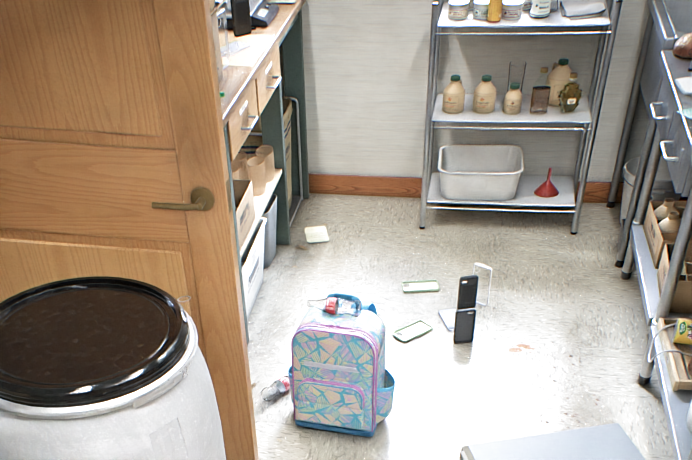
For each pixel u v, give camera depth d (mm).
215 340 2499
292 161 4272
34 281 2481
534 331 3407
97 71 2070
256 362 3305
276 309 3595
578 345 3323
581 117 3720
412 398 3102
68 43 2042
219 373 2574
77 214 2315
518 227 4078
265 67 3292
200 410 1768
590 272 3737
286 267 3864
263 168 3553
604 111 3982
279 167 3787
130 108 2111
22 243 2407
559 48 3852
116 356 1669
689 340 2792
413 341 3382
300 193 4354
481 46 3894
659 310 2930
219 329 2472
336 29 3949
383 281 3744
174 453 1727
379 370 2838
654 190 3815
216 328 2472
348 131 4222
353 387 2786
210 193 2202
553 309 3524
